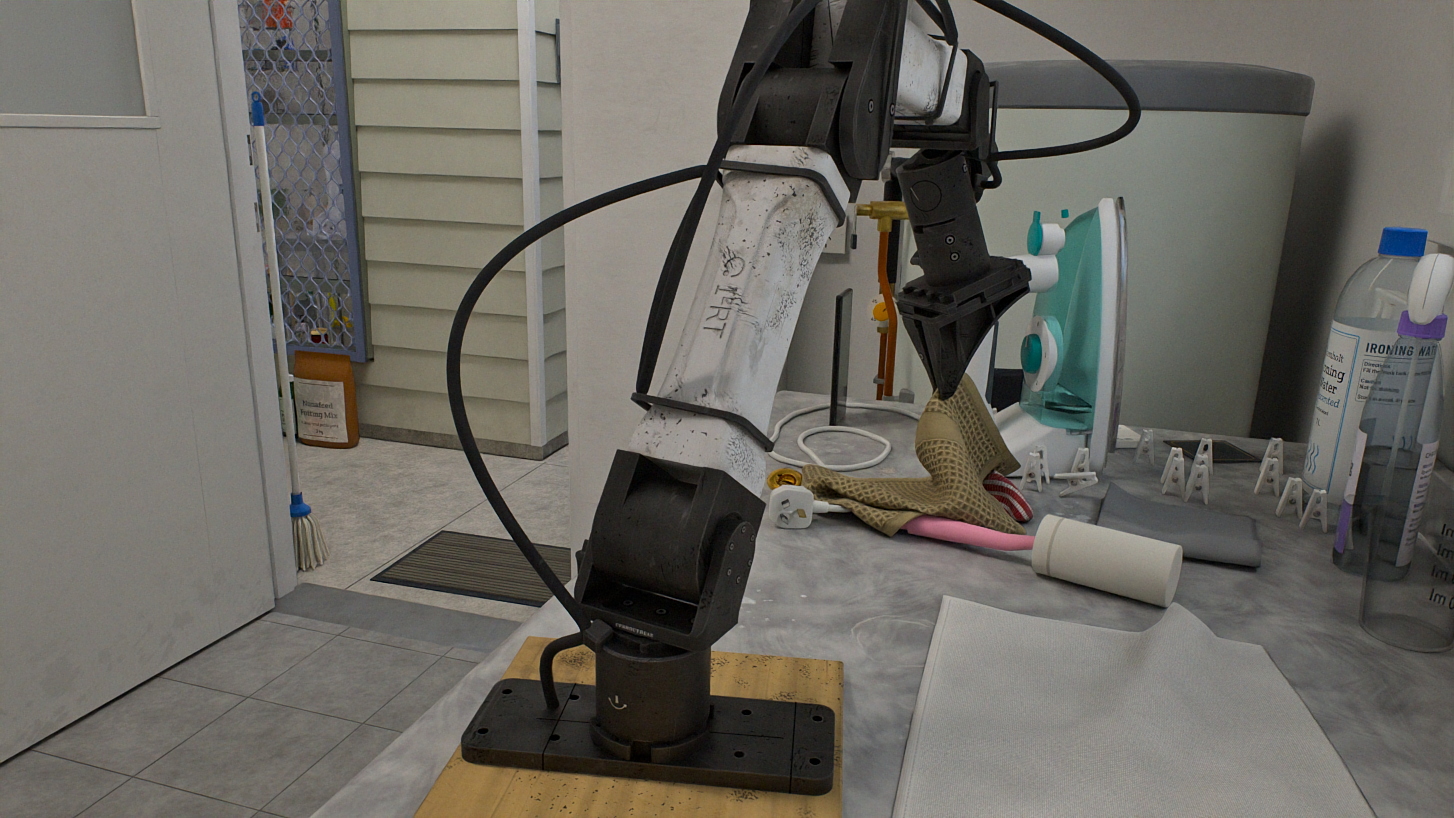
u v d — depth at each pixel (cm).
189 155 220.7
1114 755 55.1
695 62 173.7
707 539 50.5
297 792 191.3
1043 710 60.8
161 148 213.9
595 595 54.3
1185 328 126.5
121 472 213.8
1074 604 75.3
